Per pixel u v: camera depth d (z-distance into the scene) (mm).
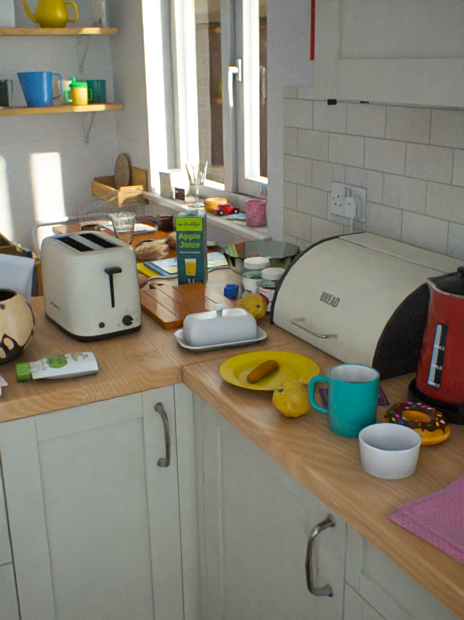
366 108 1838
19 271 1588
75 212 3468
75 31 3040
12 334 1494
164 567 1685
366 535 1018
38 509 1503
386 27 1261
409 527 976
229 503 1534
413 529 971
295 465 1162
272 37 2169
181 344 1585
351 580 1148
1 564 1499
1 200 3303
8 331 1487
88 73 3326
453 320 1229
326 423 1267
